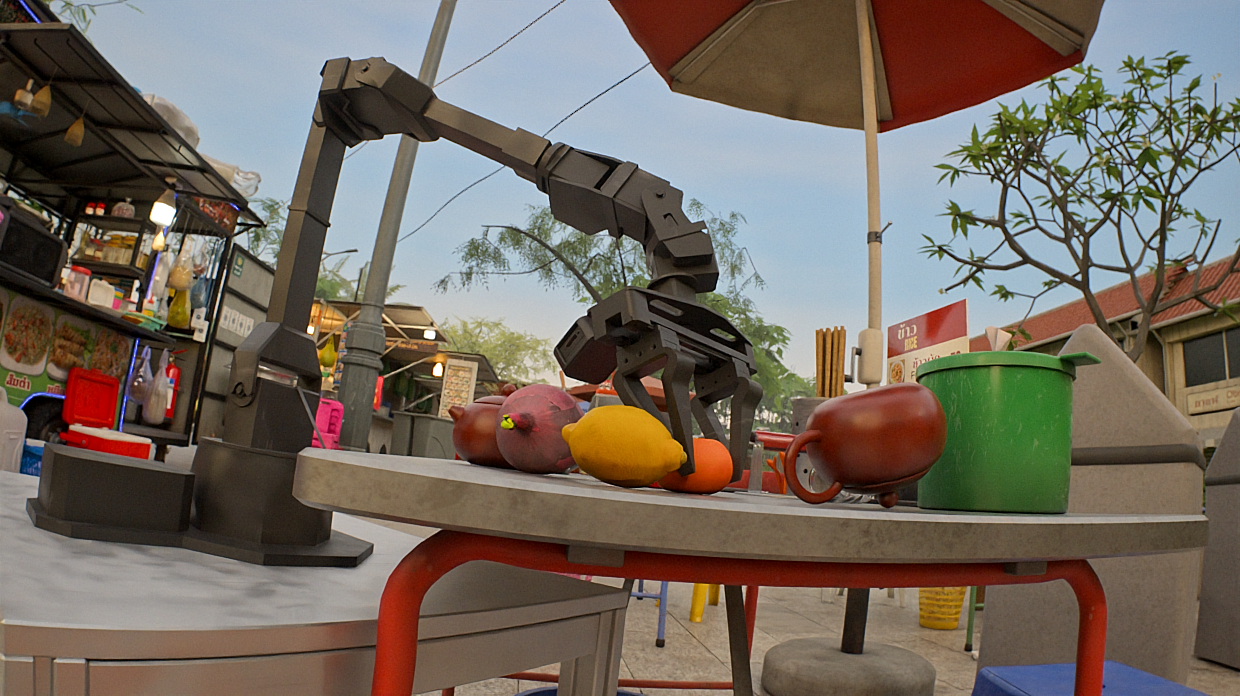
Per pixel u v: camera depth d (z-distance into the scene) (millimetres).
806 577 357
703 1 2382
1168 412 810
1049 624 884
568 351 510
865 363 1658
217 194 3285
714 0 2386
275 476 463
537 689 756
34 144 3362
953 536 298
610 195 491
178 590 295
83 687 197
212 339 3985
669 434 371
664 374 396
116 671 213
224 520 442
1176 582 733
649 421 364
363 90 544
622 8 2324
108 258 3458
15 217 1888
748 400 454
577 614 493
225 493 446
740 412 447
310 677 297
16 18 1795
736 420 447
